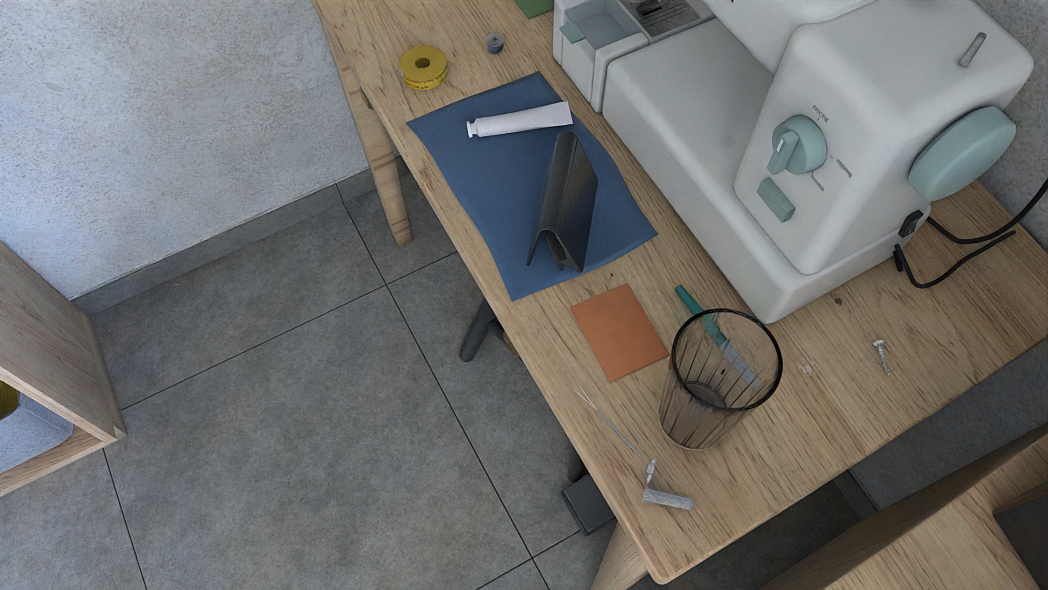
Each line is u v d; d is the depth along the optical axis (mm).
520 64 833
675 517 610
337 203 1624
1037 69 672
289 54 1260
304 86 1332
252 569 1289
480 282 711
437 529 1323
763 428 644
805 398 657
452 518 1332
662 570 591
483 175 762
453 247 1585
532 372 676
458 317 1511
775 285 624
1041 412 849
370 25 861
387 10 872
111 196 1304
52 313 1307
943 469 1064
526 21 864
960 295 703
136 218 1375
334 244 1588
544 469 1372
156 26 1094
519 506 1342
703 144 677
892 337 683
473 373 1457
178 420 1411
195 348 1478
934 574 532
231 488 1353
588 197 726
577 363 671
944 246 728
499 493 1352
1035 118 697
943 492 772
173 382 1445
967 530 546
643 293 703
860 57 478
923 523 549
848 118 481
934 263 719
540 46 846
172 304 1522
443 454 1384
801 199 565
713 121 689
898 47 482
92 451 1318
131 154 1255
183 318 1508
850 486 1311
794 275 617
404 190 1651
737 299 701
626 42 734
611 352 674
